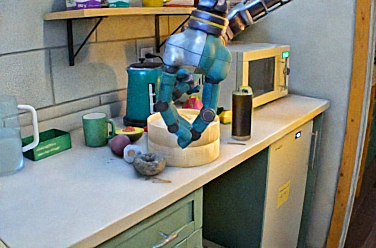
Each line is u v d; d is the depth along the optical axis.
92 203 0.768
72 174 0.910
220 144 1.115
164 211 0.852
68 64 1.215
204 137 0.945
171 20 1.576
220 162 0.982
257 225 1.386
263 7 1.195
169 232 0.897
